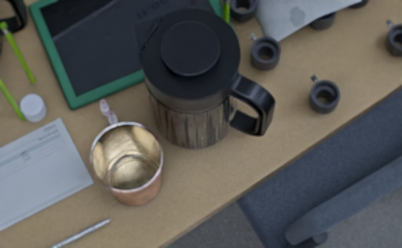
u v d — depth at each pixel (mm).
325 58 1196
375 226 1868
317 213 1050
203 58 964
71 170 1151
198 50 967
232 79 975
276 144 1159
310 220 1052
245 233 1870
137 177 1147
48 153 1159
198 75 971
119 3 1214
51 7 1214
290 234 1199
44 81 1193
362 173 1417
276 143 1159
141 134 1075
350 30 1208
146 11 1209
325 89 1147
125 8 1211
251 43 1204
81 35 1199
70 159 1156
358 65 1192
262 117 1042
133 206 1136
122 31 1200
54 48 1195
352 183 1413
